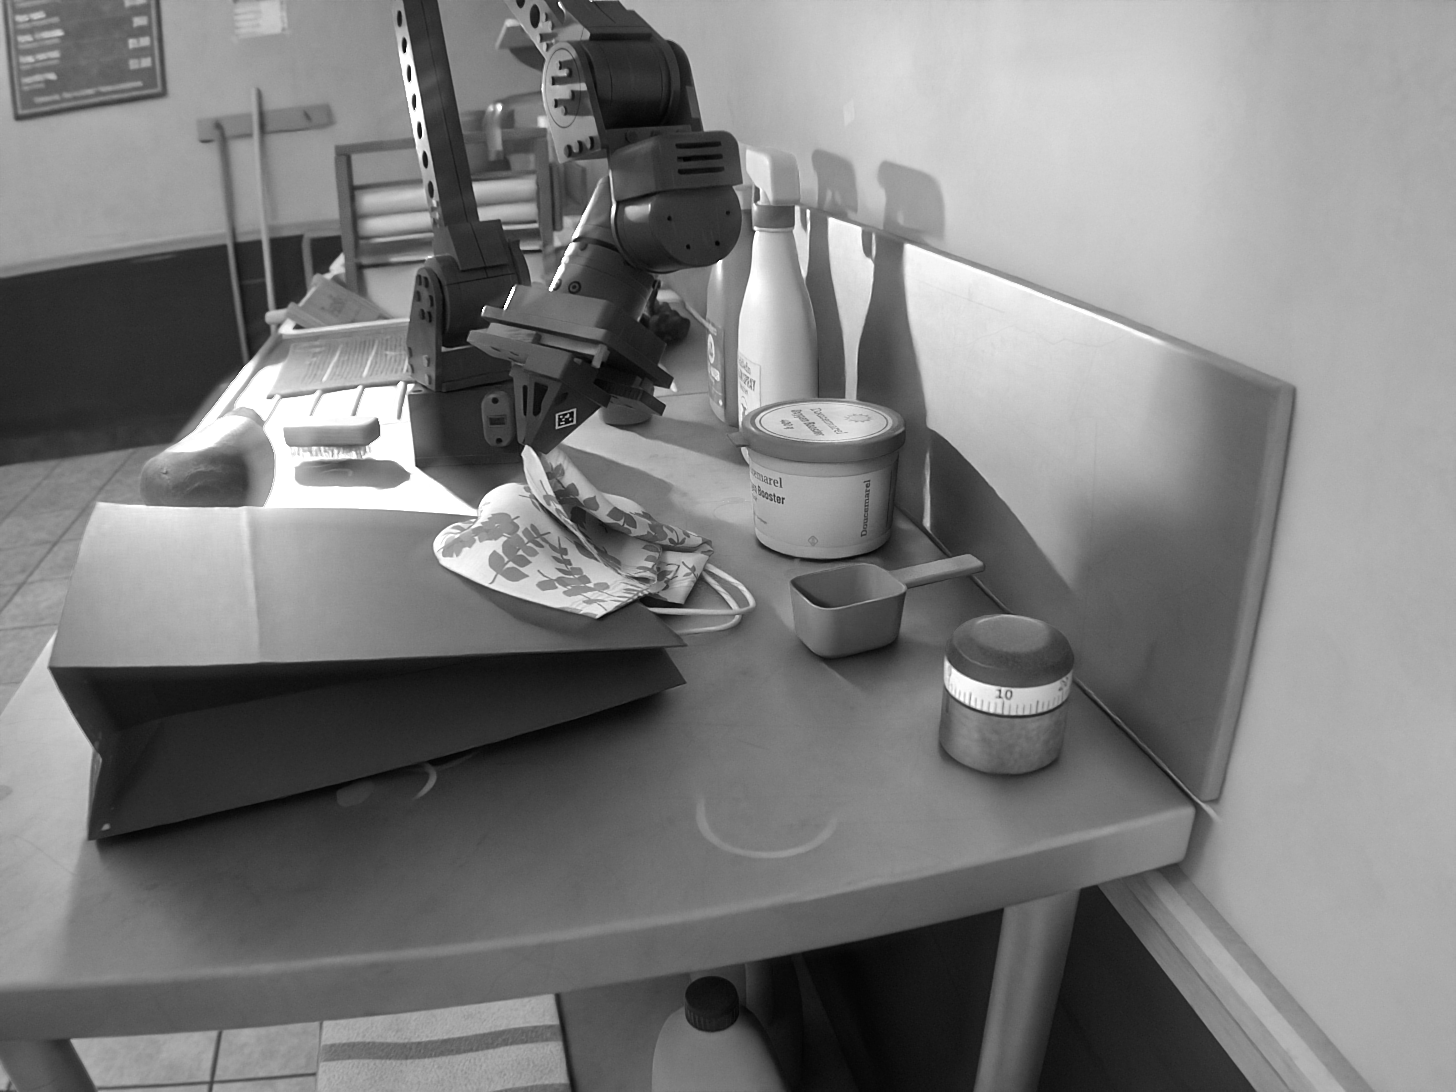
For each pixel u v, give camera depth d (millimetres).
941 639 634
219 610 507
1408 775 356
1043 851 459
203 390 4015
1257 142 399
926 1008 916
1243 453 423
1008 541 653
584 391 614
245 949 398
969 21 629
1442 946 338
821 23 895
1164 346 469
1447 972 335
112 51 3434
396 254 2073
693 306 1544
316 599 542
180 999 385
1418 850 351
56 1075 430
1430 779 345
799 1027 1014
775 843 466
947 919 462
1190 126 440
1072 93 530
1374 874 375
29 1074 420
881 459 719
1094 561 555
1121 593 531
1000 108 610
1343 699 391
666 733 549
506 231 2170
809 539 732
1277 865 437
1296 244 388
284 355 1423
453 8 3711
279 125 3702
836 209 925
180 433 4049
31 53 3347
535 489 650
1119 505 525
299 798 495
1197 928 477
